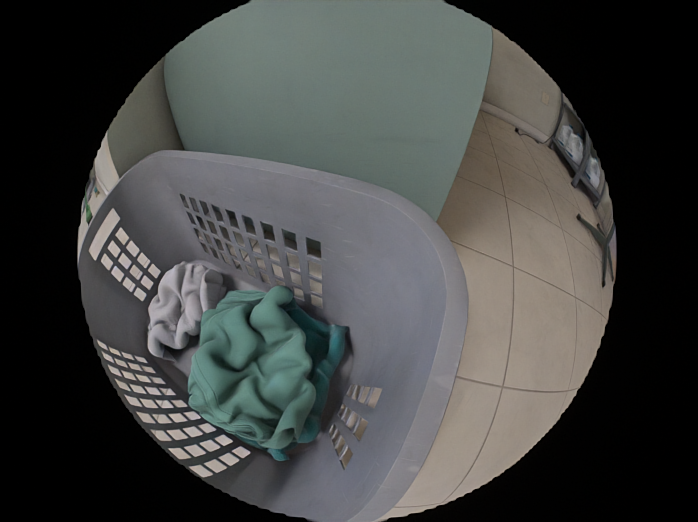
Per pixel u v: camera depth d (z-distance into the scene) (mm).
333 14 122
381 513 52
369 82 182
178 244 415
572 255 498
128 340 270
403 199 190
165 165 276
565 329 358
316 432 246
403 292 206
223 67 200
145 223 333
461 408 298
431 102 175
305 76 196
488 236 524
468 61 122
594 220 653
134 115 210
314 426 252
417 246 179
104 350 148
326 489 117
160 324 303
